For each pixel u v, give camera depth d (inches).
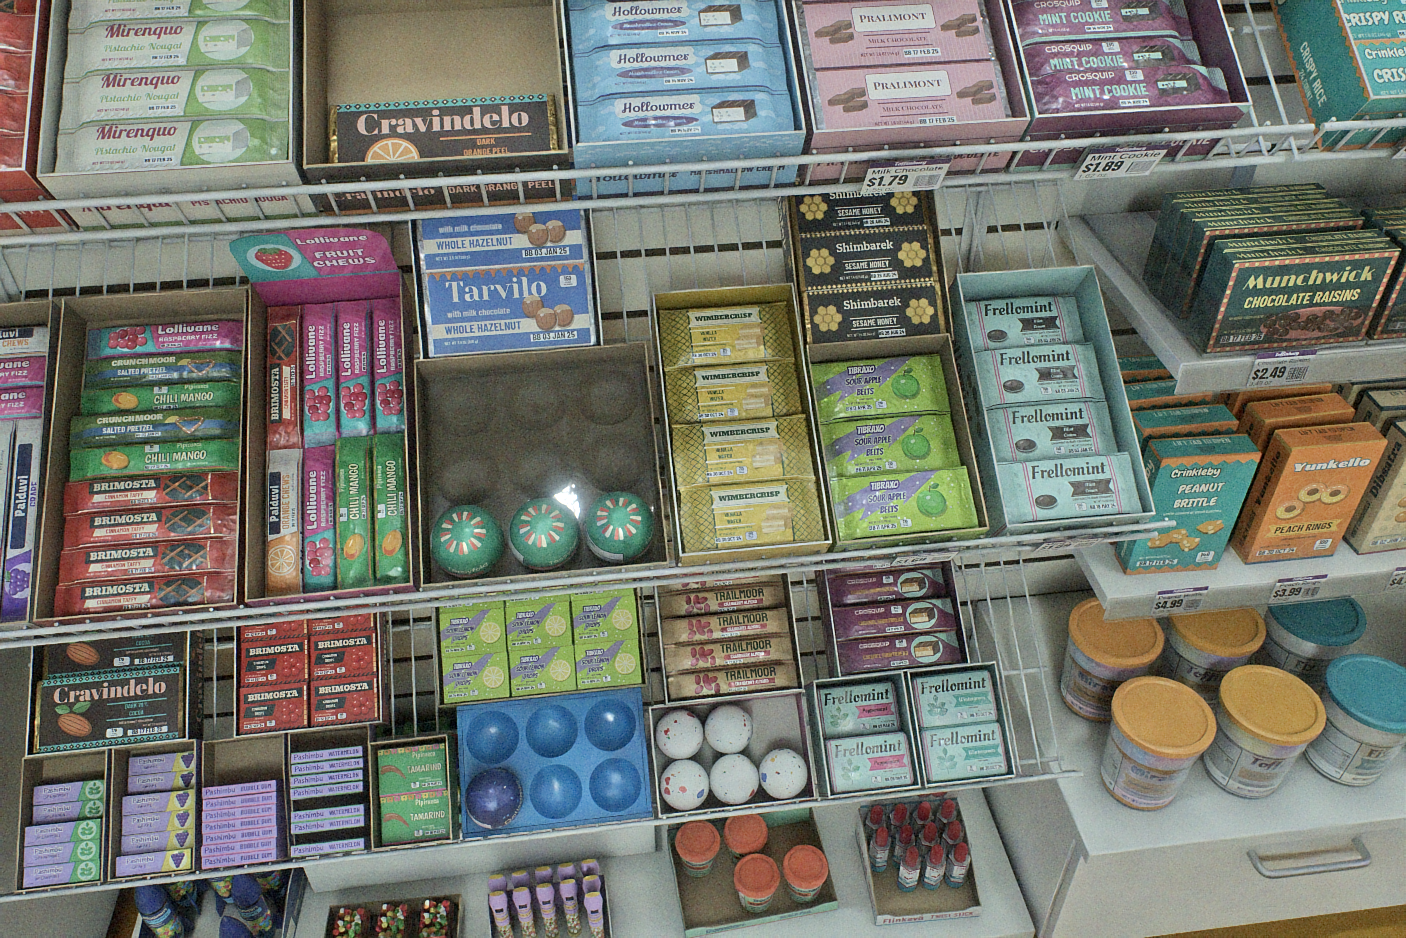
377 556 39.20
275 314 42.91
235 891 55.59
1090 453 41.98
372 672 50.63
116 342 41.83
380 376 42.02
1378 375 41.73
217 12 29.84
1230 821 53.18
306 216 30.56
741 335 42.08
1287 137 32.17
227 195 28.74
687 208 46.12
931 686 51.10
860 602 52.86
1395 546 49.74
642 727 51.35
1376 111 31.70
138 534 38.88
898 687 51.83
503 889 57.01
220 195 28.72
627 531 38.57
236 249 39.28
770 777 49.90
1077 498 40.63
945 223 48.96
